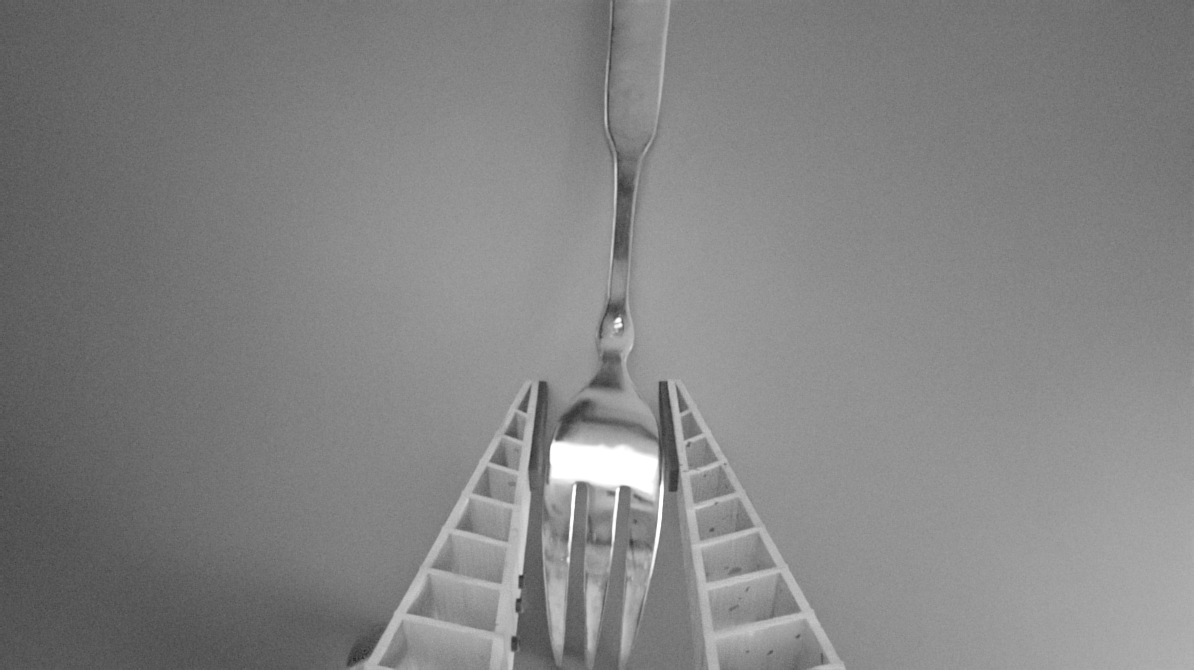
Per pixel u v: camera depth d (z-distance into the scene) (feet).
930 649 0.610
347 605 0.619
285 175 0.659
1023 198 0.650
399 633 0.398
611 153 0.658
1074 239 0.646
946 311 0.640
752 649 0.401
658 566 0.620
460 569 0.469
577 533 0.623
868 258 0.646
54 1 0.678
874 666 0.609
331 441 0.633
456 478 0.629
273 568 0.622
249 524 0.627
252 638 0.617
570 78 0.665
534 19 0.672
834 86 0.662
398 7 0.674
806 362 0.636
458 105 0.664
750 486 0.626
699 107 0.661
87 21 0.676
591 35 0.670
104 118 0.666
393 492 0.628
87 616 0.620
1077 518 0.620
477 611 0.432
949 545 0.619
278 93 0.667
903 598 0.615
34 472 0.633
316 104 0.665
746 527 0.475
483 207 0.654
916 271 0.644
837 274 0.644
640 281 0.645
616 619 0.615
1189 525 0.619
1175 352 0.634
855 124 0.658
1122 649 0.609
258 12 0.675
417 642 0.406
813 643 0.393
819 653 0.387
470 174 0.657
